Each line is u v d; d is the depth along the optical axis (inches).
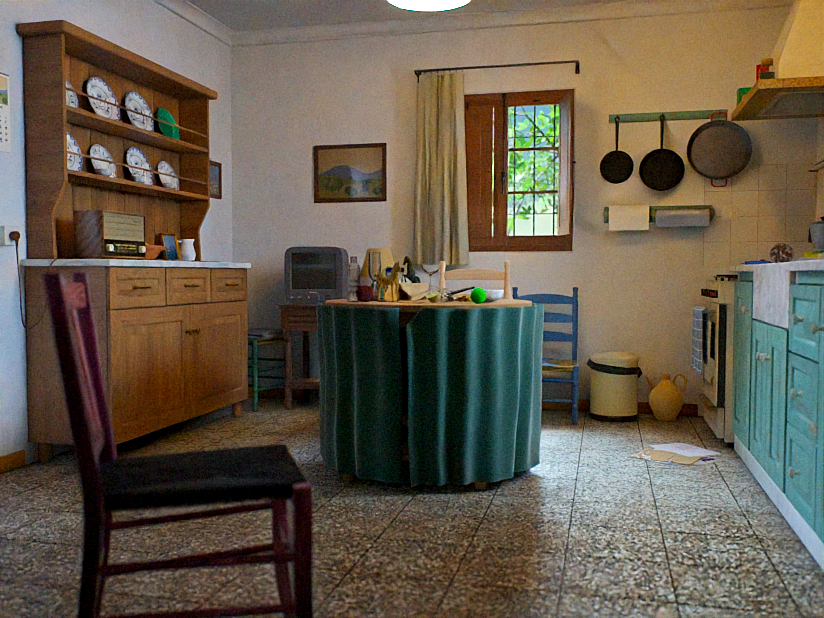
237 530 106.74
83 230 142.33
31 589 86.74
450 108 200.75
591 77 195.71
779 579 89.86
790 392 100.23
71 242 153.62
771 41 185.52
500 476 126.67
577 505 118.48
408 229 208.57
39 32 138.34
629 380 185.24
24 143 141.66
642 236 194.45
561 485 129.66
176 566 60.93
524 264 201.73
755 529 107.48
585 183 197.18
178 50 192.03
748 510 116.08
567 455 151.06
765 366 122.53
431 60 205.09
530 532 106.08
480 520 111.23
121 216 147.20
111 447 70.52
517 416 127.64
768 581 89.28
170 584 88.19
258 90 216.98
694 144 189.88
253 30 213.96
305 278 198.31
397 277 132.81
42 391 142.16
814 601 83.84
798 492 102.17
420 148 201.48
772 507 117.60
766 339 122.04
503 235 202.14
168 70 169.70
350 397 128.75
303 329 198.47
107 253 143.01
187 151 188.45
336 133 212.20
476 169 203.05
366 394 125.75
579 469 140.26
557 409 201.03
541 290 200.99
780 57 152.51
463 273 174.57
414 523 109.83
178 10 190.58
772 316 118.09
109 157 163.78
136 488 61.87
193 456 72.30
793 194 185.65
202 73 203.58
